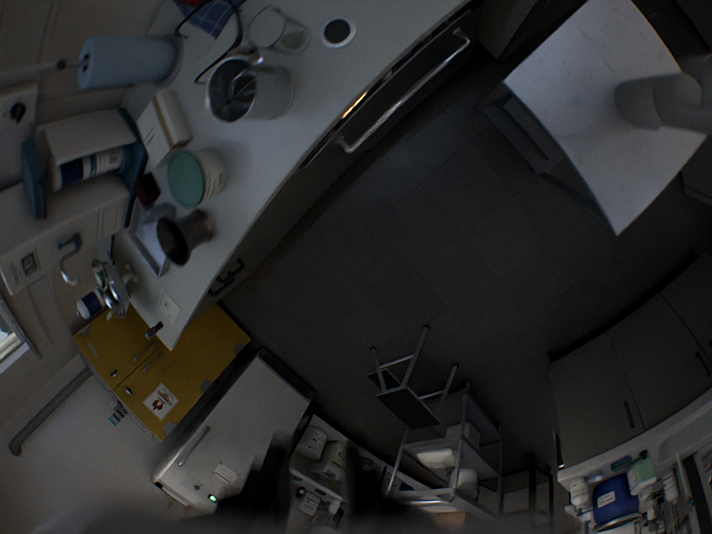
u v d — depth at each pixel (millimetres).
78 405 1231
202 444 1401
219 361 1887
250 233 839
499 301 1465
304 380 2332
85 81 307
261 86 368
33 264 406
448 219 1370
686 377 543
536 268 1317
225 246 672
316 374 2234
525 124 859
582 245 1174
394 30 360
